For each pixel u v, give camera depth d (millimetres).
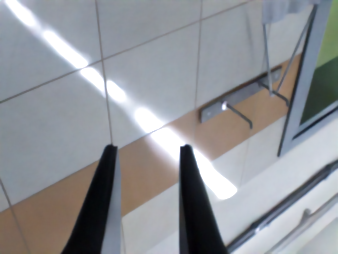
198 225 84
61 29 574
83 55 622
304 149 1432
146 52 702
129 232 978
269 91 955
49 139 667
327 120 1382
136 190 902
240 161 1150
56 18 560
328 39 3797
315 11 961
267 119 1119
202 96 872
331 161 1713
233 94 931
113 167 97
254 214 1459
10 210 696
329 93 1395
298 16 945
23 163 659
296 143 1311
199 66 812
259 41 898
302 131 1306
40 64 582
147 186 921
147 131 817
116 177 99
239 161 1146
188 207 88
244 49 878
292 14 924
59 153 698
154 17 671
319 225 2193
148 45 696
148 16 662
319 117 1343
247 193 1315
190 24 734
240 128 1050
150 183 923
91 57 634
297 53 1033
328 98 1375
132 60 691
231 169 1141
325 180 1712
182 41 743
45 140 663
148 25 672
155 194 960
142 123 795
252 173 1246
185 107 855
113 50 654
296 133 1289
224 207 1259
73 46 602
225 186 1175
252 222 1490
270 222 1537
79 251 80
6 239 726
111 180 94
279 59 992
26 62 566
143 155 851
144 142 830
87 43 615
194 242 81
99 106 699
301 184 1617
